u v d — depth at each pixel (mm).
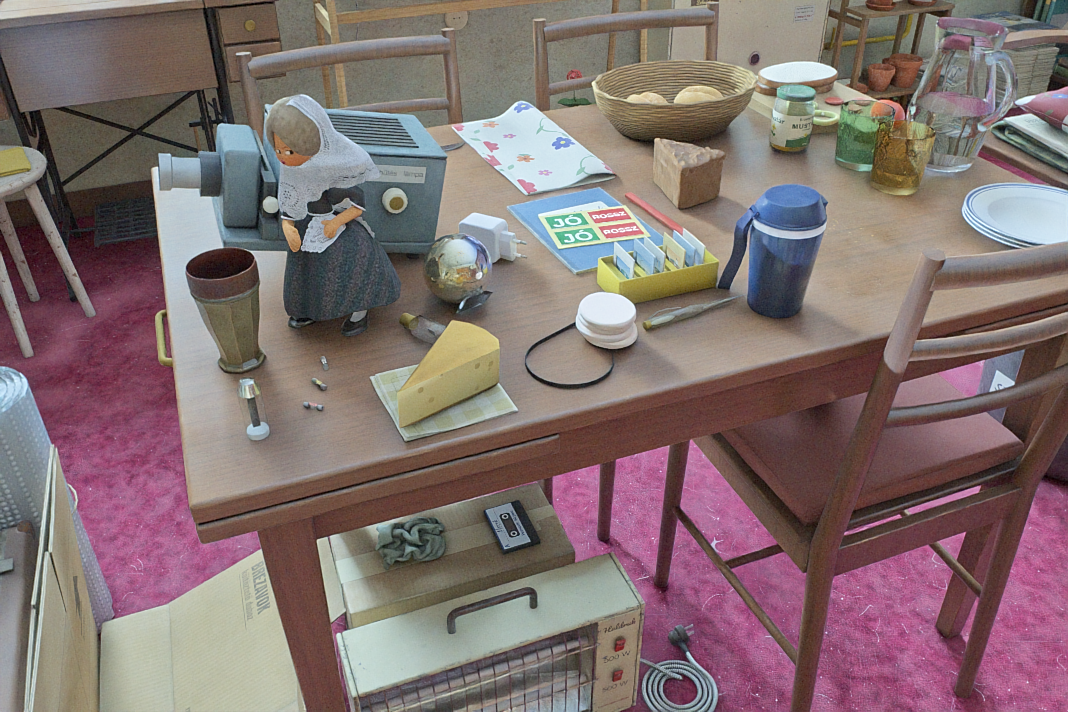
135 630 1564
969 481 1274
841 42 3461
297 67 1510
